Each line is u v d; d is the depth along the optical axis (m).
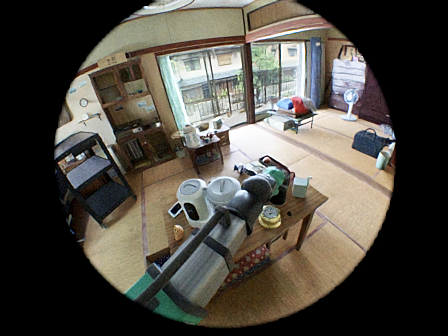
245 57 2.949
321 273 1.013
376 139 1.881
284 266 1.124
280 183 0.456
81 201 1.360
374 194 1.486
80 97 1.991
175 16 2.083
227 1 2.039
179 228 0.734
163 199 1.007
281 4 1.762
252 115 3.604
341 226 1.297
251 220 0.292
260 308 0.901
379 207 1.332
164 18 2.032
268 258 1.121
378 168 1.783
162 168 2.625
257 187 0.342
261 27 2.270
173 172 2.473
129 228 1.640
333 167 1.994
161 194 2.067
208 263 0.214
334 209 1.465
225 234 0.259
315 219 1.420
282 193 0.778
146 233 1.563
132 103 2.384
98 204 1.767
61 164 1.987
